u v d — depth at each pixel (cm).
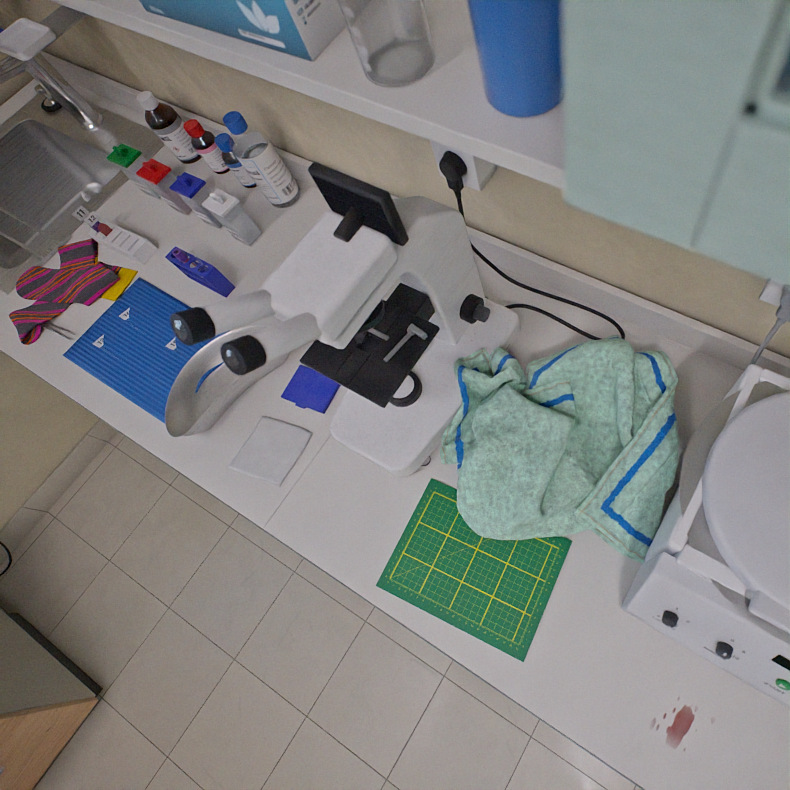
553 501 68.1
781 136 13.6
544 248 84.0
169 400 83.4
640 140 15.9
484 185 72.3
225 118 87.3
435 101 44.1
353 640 155.1
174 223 104.4
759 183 15.1
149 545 172.1
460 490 70.8
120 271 100.2
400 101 44.5
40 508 177.1
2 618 158.3
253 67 49.5
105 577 169.2
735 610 52.6
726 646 55.6
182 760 146.8
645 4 12.5
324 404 84.5
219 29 49.9
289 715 148.8
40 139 125.5
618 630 68.6
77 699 144.3
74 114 114.1
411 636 154.1
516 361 78.0
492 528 68.7
